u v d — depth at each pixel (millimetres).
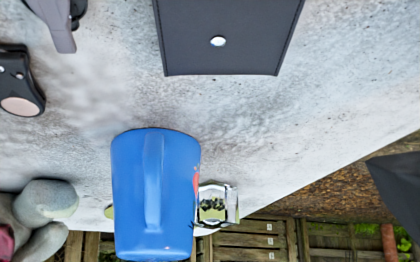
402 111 307
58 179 450
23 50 221
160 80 260
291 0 170
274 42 199
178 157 326
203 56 209
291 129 335
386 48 232
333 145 369
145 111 300
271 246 3537
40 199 415
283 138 352
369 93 281
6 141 348
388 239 4048
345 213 3645
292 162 411
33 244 505
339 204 3317
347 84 269
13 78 234
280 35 193
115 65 243
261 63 217
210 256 3242
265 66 220
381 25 213
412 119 321
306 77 260
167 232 309
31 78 246
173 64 217
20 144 355
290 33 192
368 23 211
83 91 271
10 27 209
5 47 219
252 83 265
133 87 268
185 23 183
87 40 220
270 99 286
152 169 262
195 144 346
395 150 2175
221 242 3352
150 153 267
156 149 269
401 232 4407
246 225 3501
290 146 370
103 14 201
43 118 308
